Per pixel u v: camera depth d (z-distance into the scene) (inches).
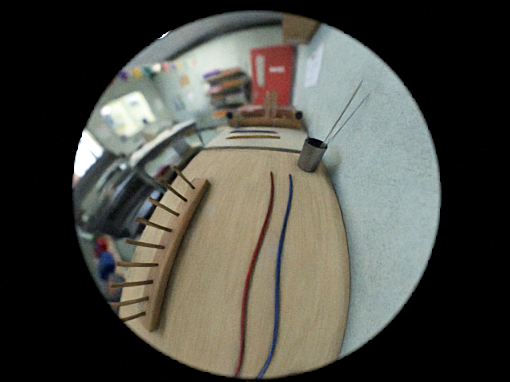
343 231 7.48
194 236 8.28
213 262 6.91
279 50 29.52
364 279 3.63
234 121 24.72
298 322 3.68
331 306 3.92
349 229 7.07
